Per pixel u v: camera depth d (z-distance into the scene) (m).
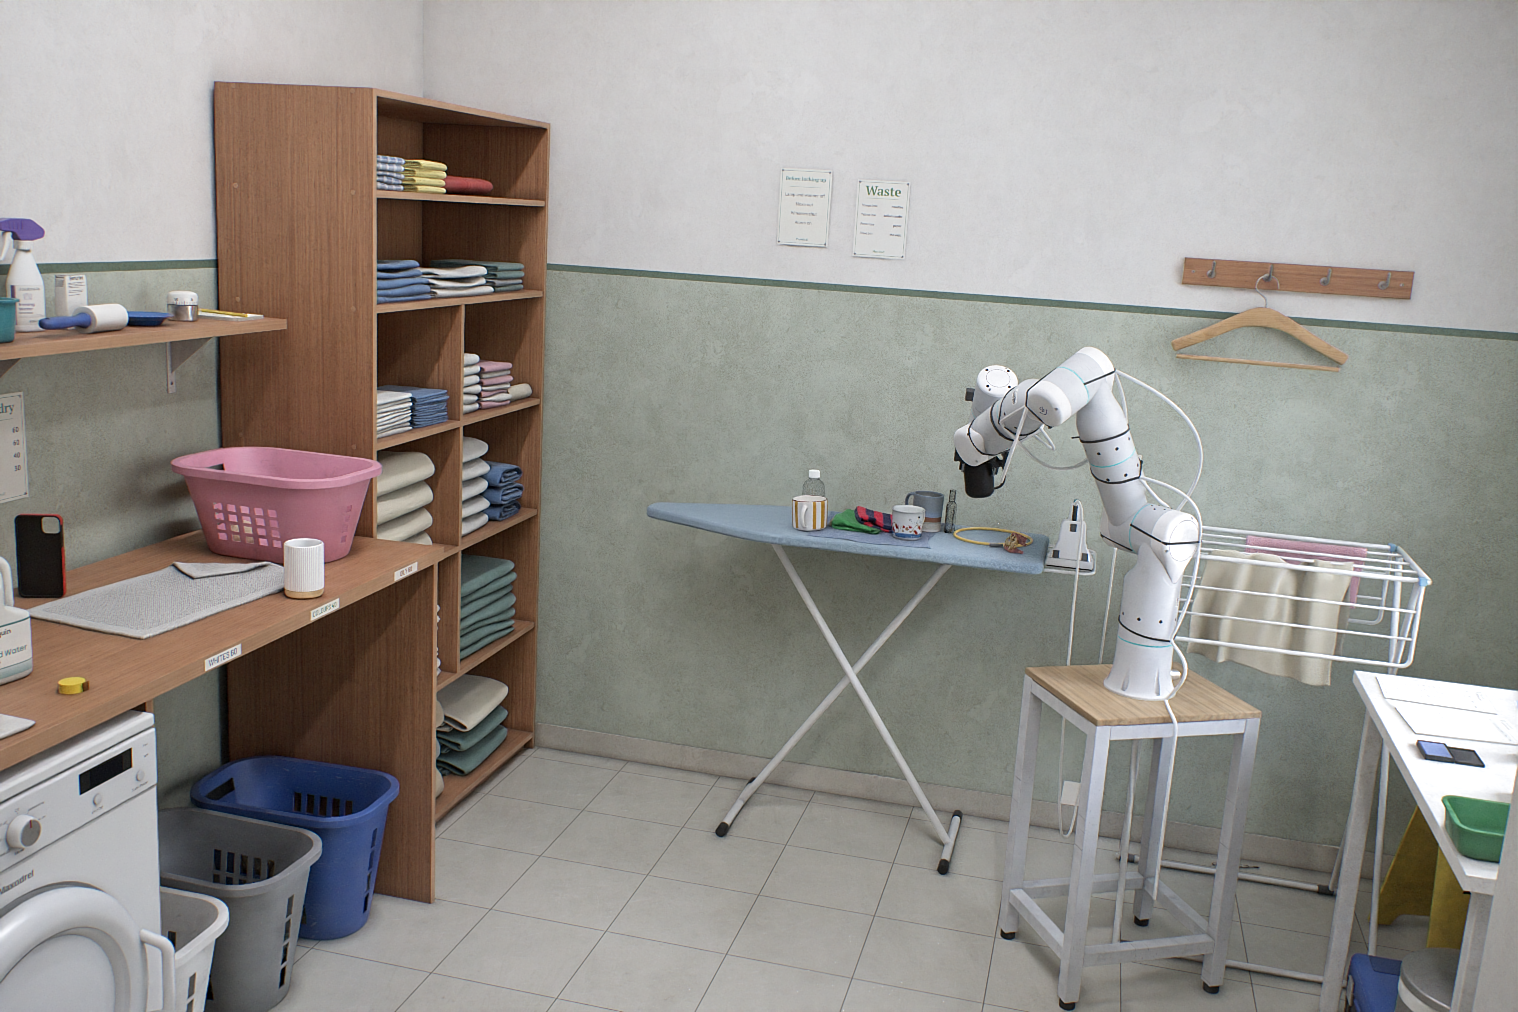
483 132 3.948
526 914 3.292
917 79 3.652
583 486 4.113
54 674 2.195
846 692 4.028
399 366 3.577
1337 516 3.595
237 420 3.218
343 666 3.248
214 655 2.344
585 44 3.857
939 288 3.741
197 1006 2.557
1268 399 3.583
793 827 3.850
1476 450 3.482
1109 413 2.894
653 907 3.362
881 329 3.801
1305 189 3.467
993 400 3.271
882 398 3.837
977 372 3.757
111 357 2.867
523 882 3.446
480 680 4.147
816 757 4.091
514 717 4.285
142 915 2.219
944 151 3.669
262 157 3.074
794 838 3.782
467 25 3.933
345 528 3.076
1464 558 3.537
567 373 4.057
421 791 3.259
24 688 2.128
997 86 3.604
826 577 3.977
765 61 3.742
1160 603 2.986
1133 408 3.672
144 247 2.930
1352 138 3.418
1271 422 3.592
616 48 3.838
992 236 3.680
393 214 3.883
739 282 3.876
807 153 3.761
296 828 2.949
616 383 4.025
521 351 4.047
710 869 3.574
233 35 3.142
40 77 2.601
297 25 3.376
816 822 3.890
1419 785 2.340
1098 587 3.786
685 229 3.886
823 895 3.473
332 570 2.892
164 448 3.062
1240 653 3.243
